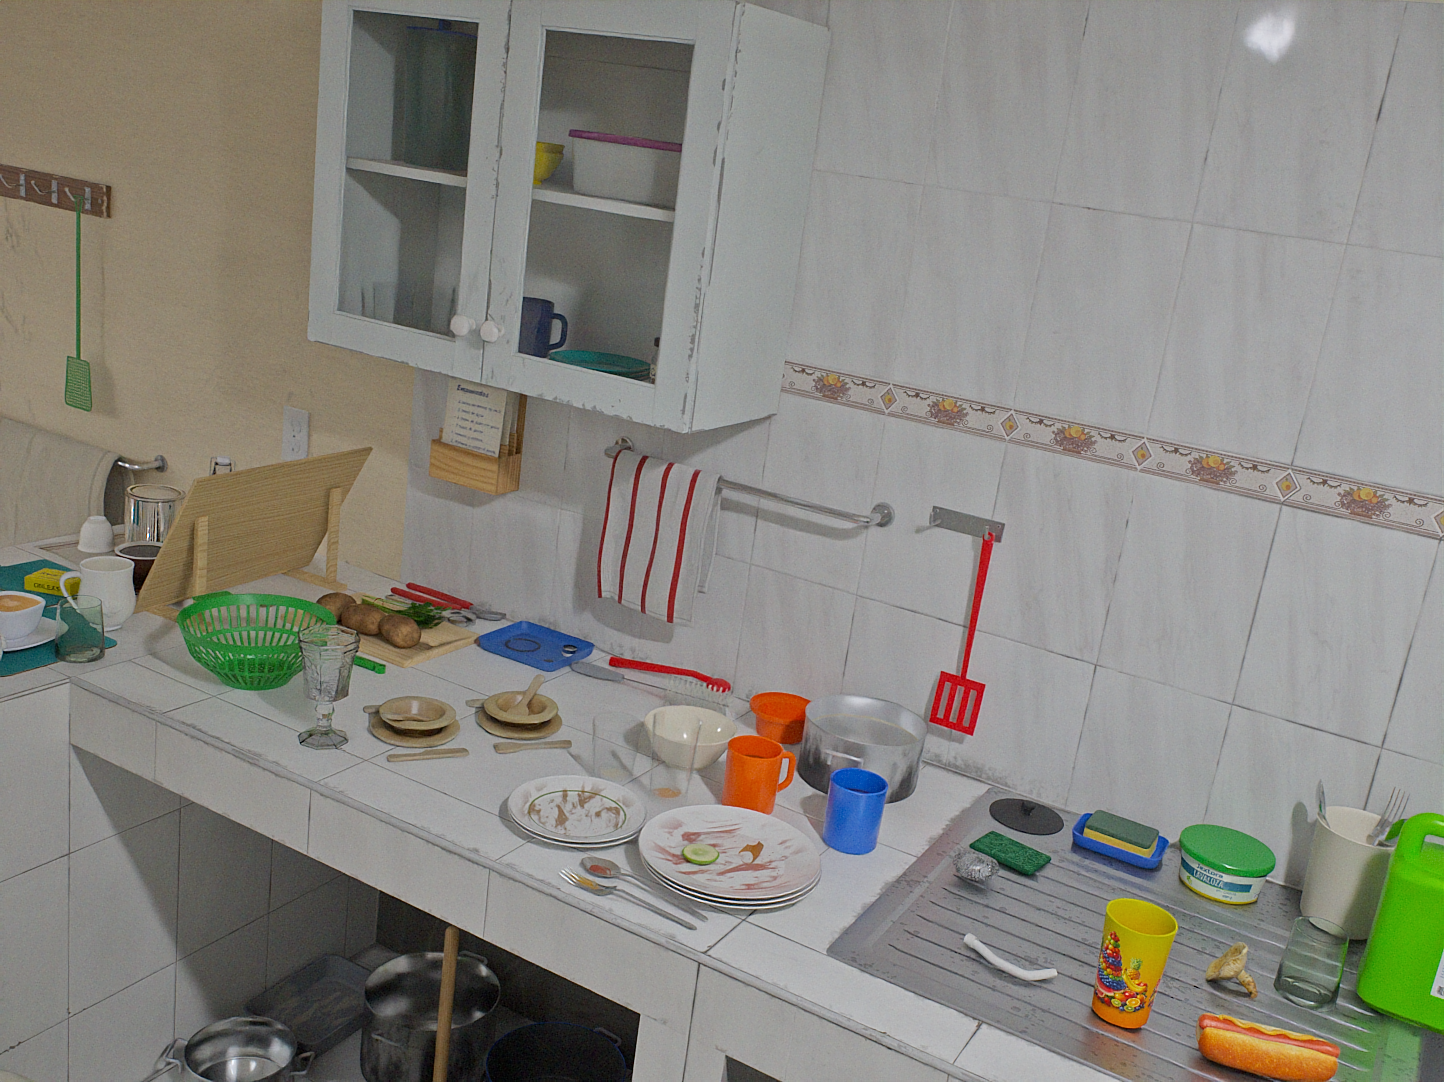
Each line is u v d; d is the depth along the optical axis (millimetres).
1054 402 2056
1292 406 1895
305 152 2694
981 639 2179
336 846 1917
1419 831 1679
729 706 2376
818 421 2252
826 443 2252
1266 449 1921
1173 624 2027
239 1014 2678
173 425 3020
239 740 2018
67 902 2253
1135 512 2025
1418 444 1827
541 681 2244
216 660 2121
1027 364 2066
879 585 2250
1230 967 1706
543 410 2521
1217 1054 1548
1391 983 1691
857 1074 1558
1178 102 1899
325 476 2573
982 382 2105
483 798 1945
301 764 1972
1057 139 1987
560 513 2543
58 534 3112
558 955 1749
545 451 2535
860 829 1912
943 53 2046
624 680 2427
